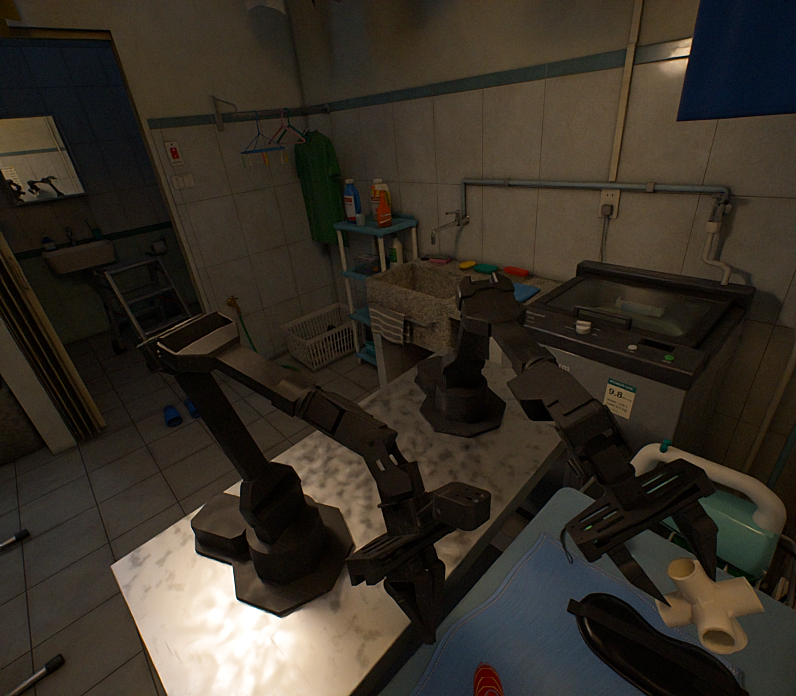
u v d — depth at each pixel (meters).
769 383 1.452
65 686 1.353
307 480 0.888
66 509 2.031
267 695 0.555
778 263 1.311
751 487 0.648
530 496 1.629
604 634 0.584
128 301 3.069
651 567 0.675
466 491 0.414
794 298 1.315
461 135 1.978
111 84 3.487
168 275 3.284
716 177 1.342
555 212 1.783
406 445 0.954
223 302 2.816
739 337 1.401
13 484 2.225
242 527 0.732
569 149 1.642
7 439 2.347
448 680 0.563
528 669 0.567
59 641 1.481
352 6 2.172
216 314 0.585
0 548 1.842
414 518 0.432
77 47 3.289
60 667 1.405
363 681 0.563
